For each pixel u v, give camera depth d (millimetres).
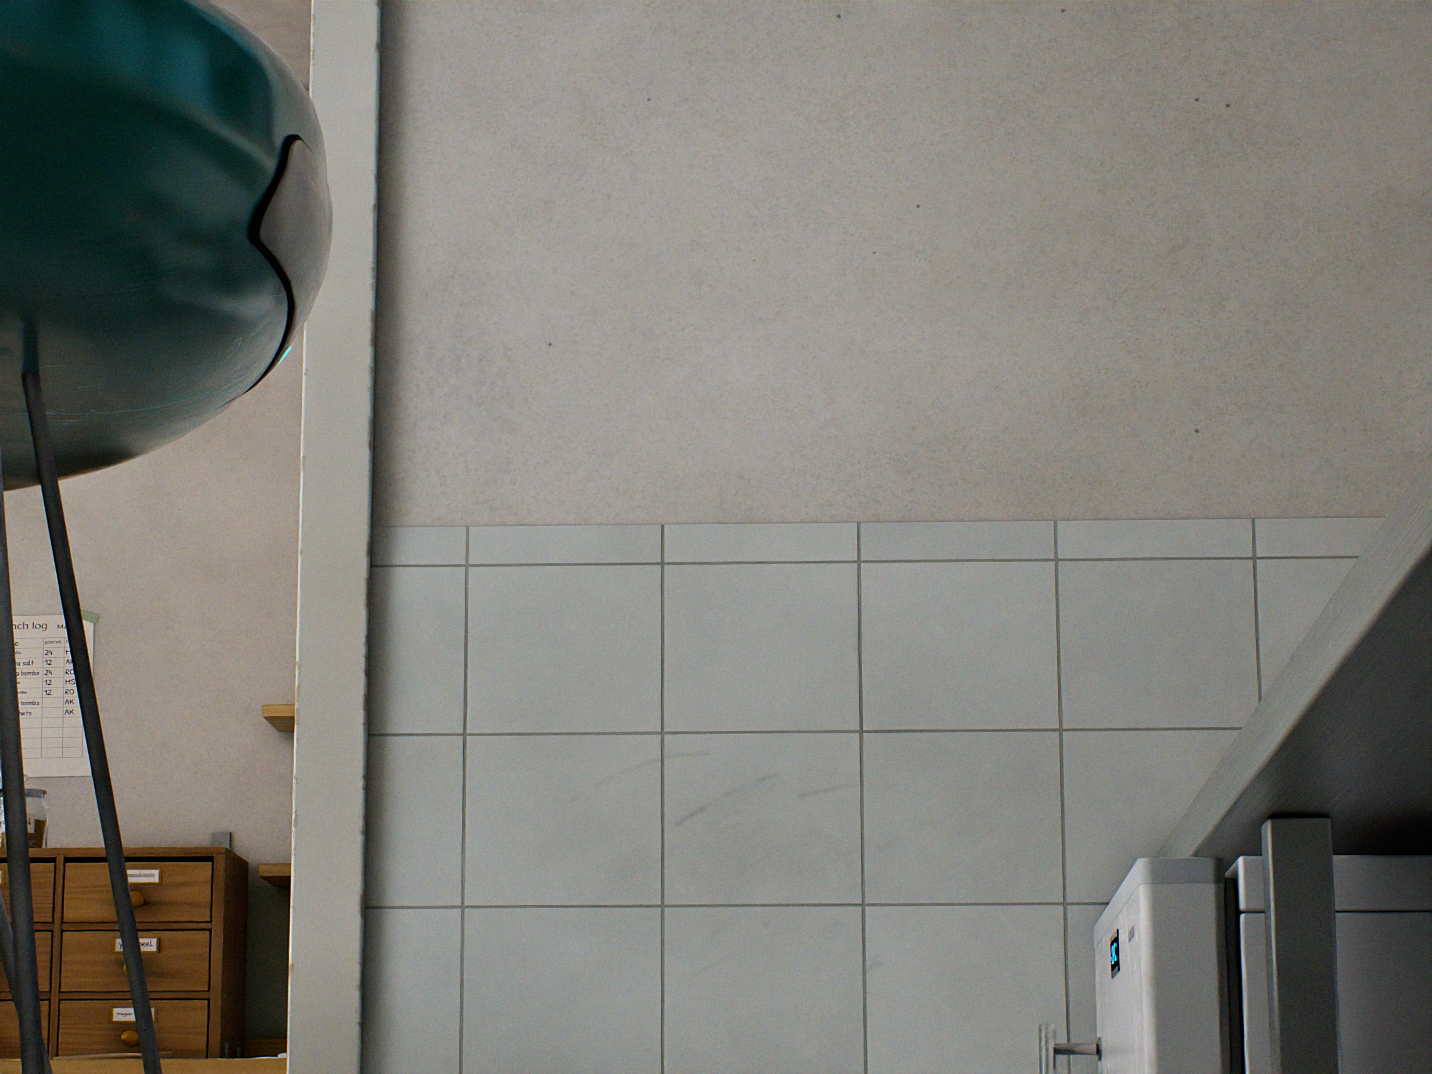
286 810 6063
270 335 1280
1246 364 2978
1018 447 2970
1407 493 1508
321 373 2996
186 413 1329
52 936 5792
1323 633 1785
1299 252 2998
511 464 2984
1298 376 2974
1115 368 2981
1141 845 2889
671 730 2926
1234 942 2346
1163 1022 2325
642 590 2953
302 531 2966
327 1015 2875
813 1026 2867
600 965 2885
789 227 3021
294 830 2910
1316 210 3005
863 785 2909
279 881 5941
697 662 2938
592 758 2923
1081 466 2964
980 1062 2855
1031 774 2906
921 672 2928
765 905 2891
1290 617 2926
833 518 2962
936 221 3017
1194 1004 2327
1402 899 2336
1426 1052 2314
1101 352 2985
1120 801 2898
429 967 2890
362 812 2911
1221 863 2349
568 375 2999
